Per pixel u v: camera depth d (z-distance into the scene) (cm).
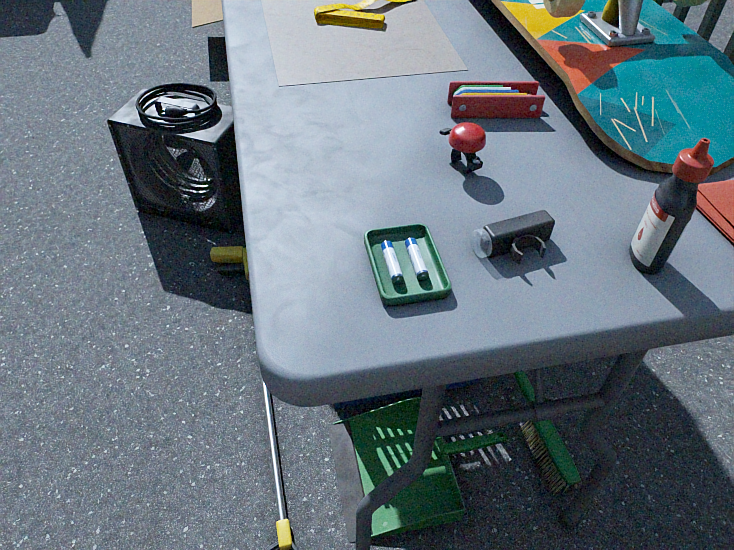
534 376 75.1
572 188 60.5
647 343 50.7
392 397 128.8
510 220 53.1
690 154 45.5
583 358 50.2
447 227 56.1
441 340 47.1
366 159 63.1
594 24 72.1
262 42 80.7
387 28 84.2
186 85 154.7
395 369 45.6
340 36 82.2
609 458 89.8
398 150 64.4
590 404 76.0
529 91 69.8
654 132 63.0
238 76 74.3
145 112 149.8
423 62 77.7
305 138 65.5
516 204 58.6
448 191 59.8
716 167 61.9
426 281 50.9
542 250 52.0
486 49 80.7
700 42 71.8
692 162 45.1
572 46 70.1
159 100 148.7
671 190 47.3
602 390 75.8
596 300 50.3
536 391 75.2
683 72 67.3
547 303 49.9
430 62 77.7
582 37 71.6
